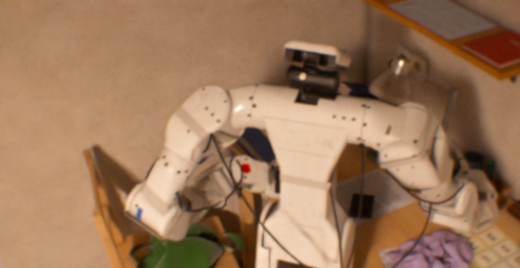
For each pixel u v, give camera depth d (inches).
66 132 88.17
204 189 68.99
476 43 71.88
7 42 78.07
